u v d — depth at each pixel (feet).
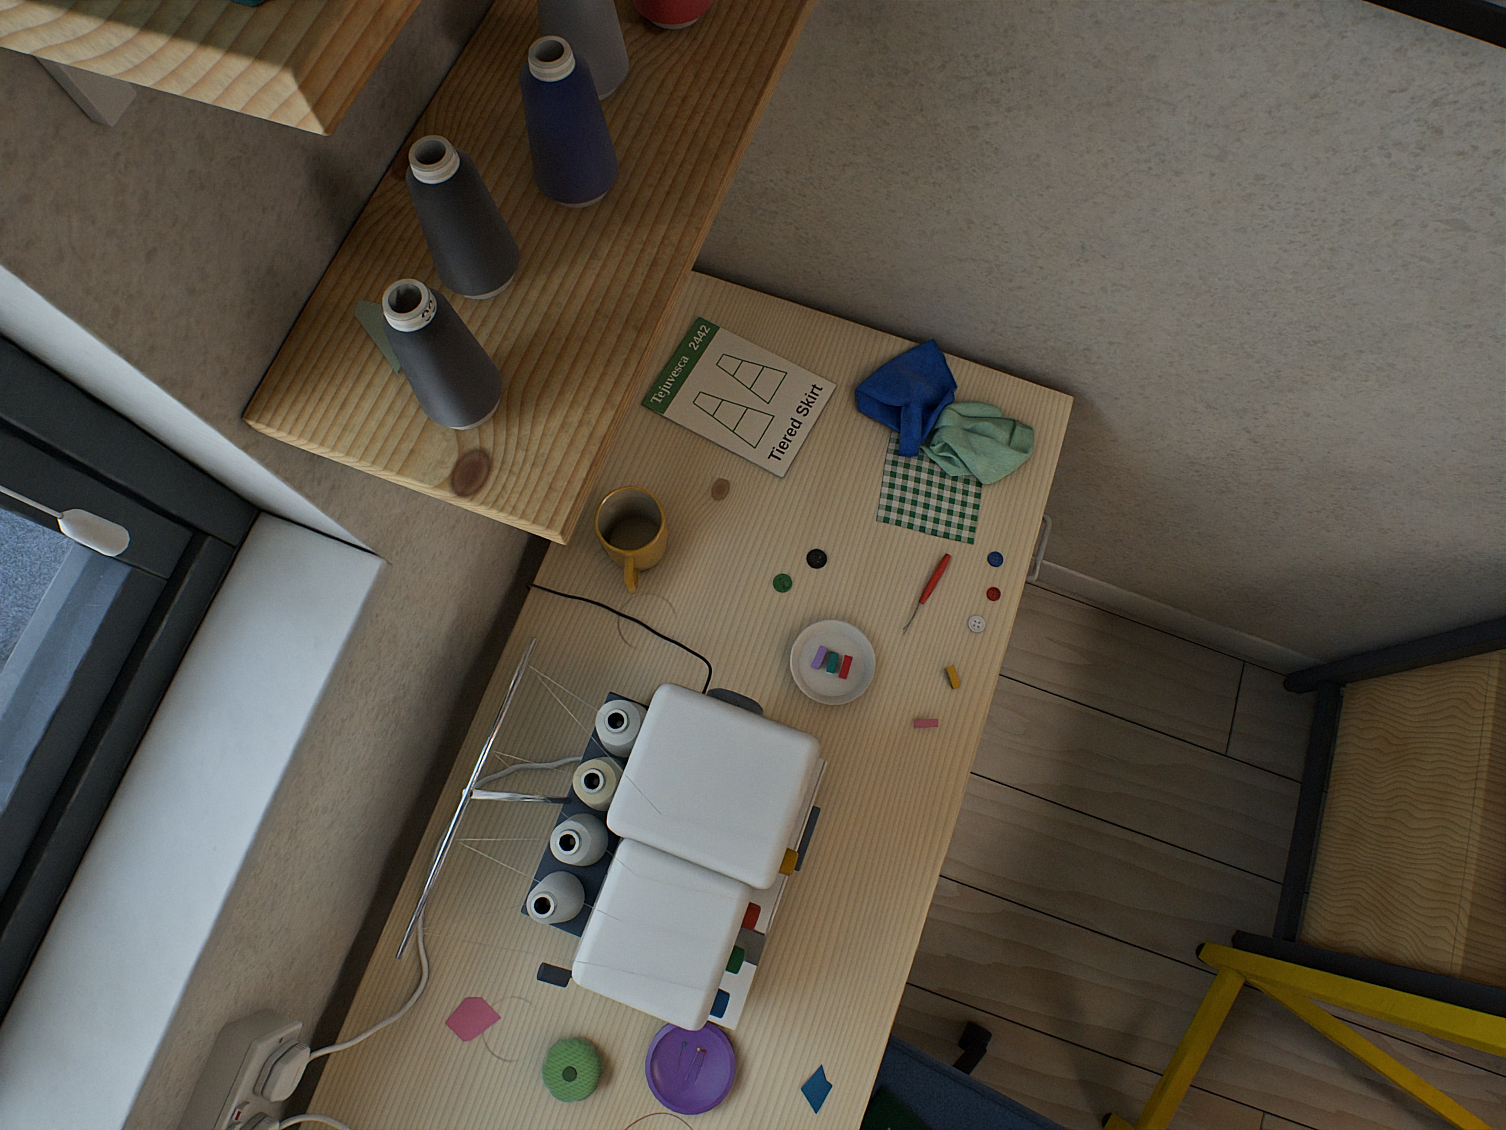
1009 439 3.581
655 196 1.787
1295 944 4.667
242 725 2.215
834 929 3.114
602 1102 2.947
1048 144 2.622
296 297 1.693
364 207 1.798
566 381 1.663
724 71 1.886
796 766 2.370
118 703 2.100
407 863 3.505
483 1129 2.919
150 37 0.581
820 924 3.119
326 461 2.002
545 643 3.417
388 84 1.720
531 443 1.627
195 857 2.119
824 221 3.365
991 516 3.564
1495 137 2.042
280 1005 2.732
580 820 2.817
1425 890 4.039
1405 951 4.022
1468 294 2.504
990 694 3.356
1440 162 2.162
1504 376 2.737
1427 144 2.133
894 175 2.995
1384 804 4.533
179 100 1.258
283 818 2.364
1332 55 2.025
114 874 2.105
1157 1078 5.062
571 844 2.786
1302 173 2.363
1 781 1.890
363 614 2.318
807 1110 2.939
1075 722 5.689
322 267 1.737
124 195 1.228
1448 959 3.758
